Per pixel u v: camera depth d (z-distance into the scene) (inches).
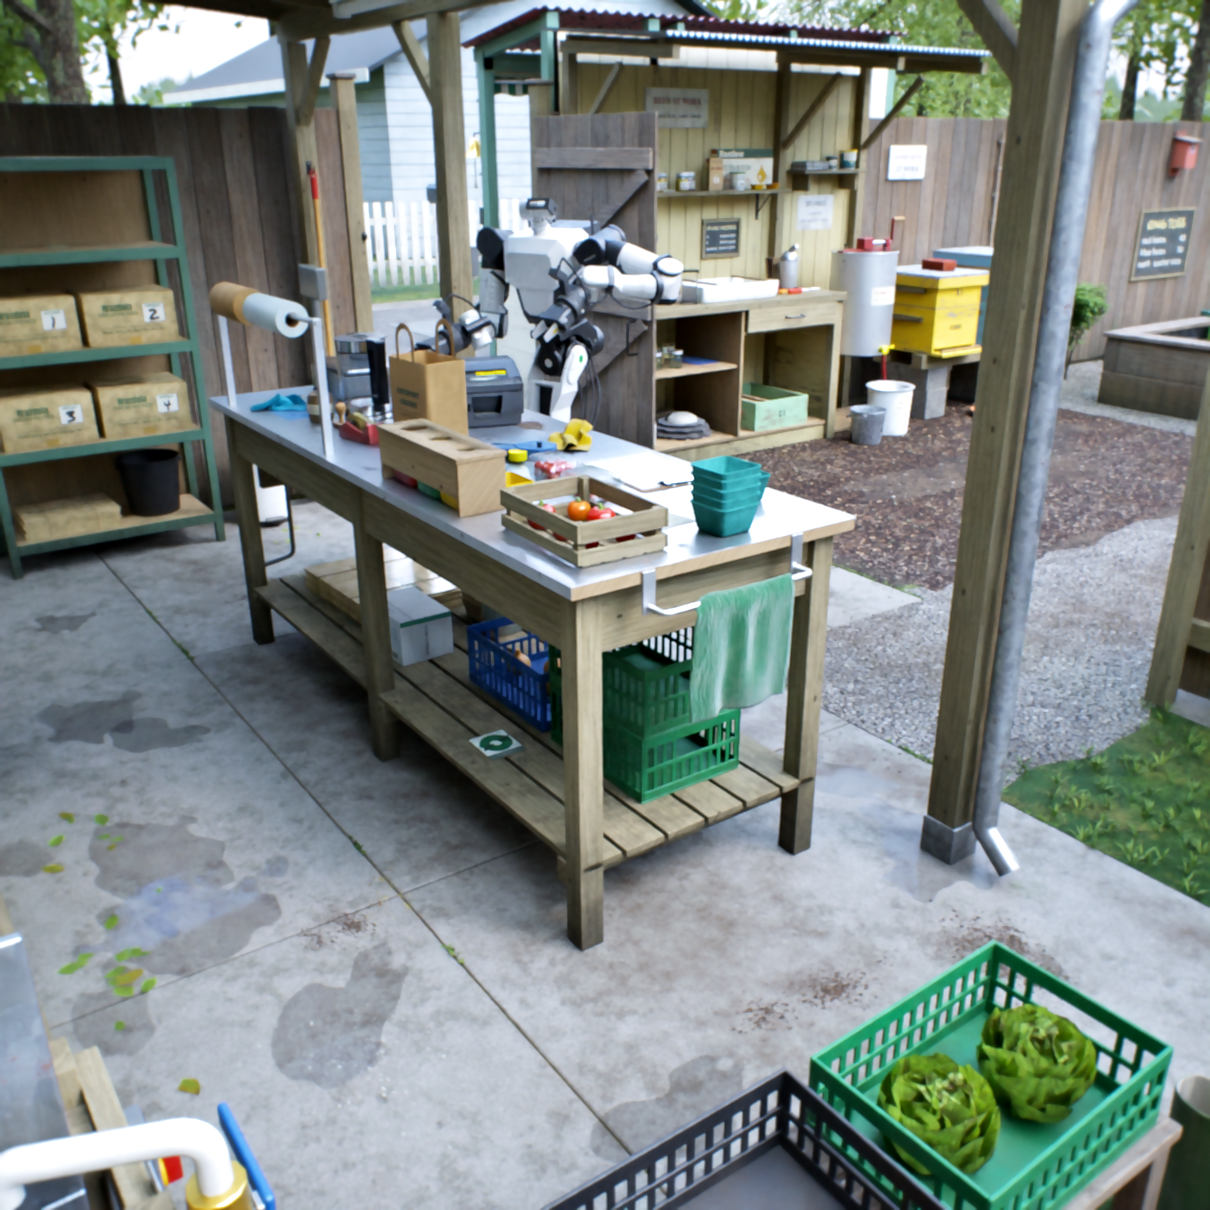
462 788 125.49
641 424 228.25
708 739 108.44
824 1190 55.17
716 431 264.00
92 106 188.24
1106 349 307.52
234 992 95.28
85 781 127.22
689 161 256.44
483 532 97.32
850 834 116.81
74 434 187.02
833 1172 54.44
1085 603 175.41
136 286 193.51
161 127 195.05
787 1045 89.40
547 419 137.79
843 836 116.48
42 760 131.64
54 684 150.36
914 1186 49.68
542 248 148.89
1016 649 101.26
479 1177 78.06
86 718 141.32
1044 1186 52.26
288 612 150.20
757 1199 54.71
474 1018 92.33
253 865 112.17
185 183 199.93
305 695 147.01
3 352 177.36
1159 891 107.69
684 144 254.29
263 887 108.82
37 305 178.15
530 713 120.28
